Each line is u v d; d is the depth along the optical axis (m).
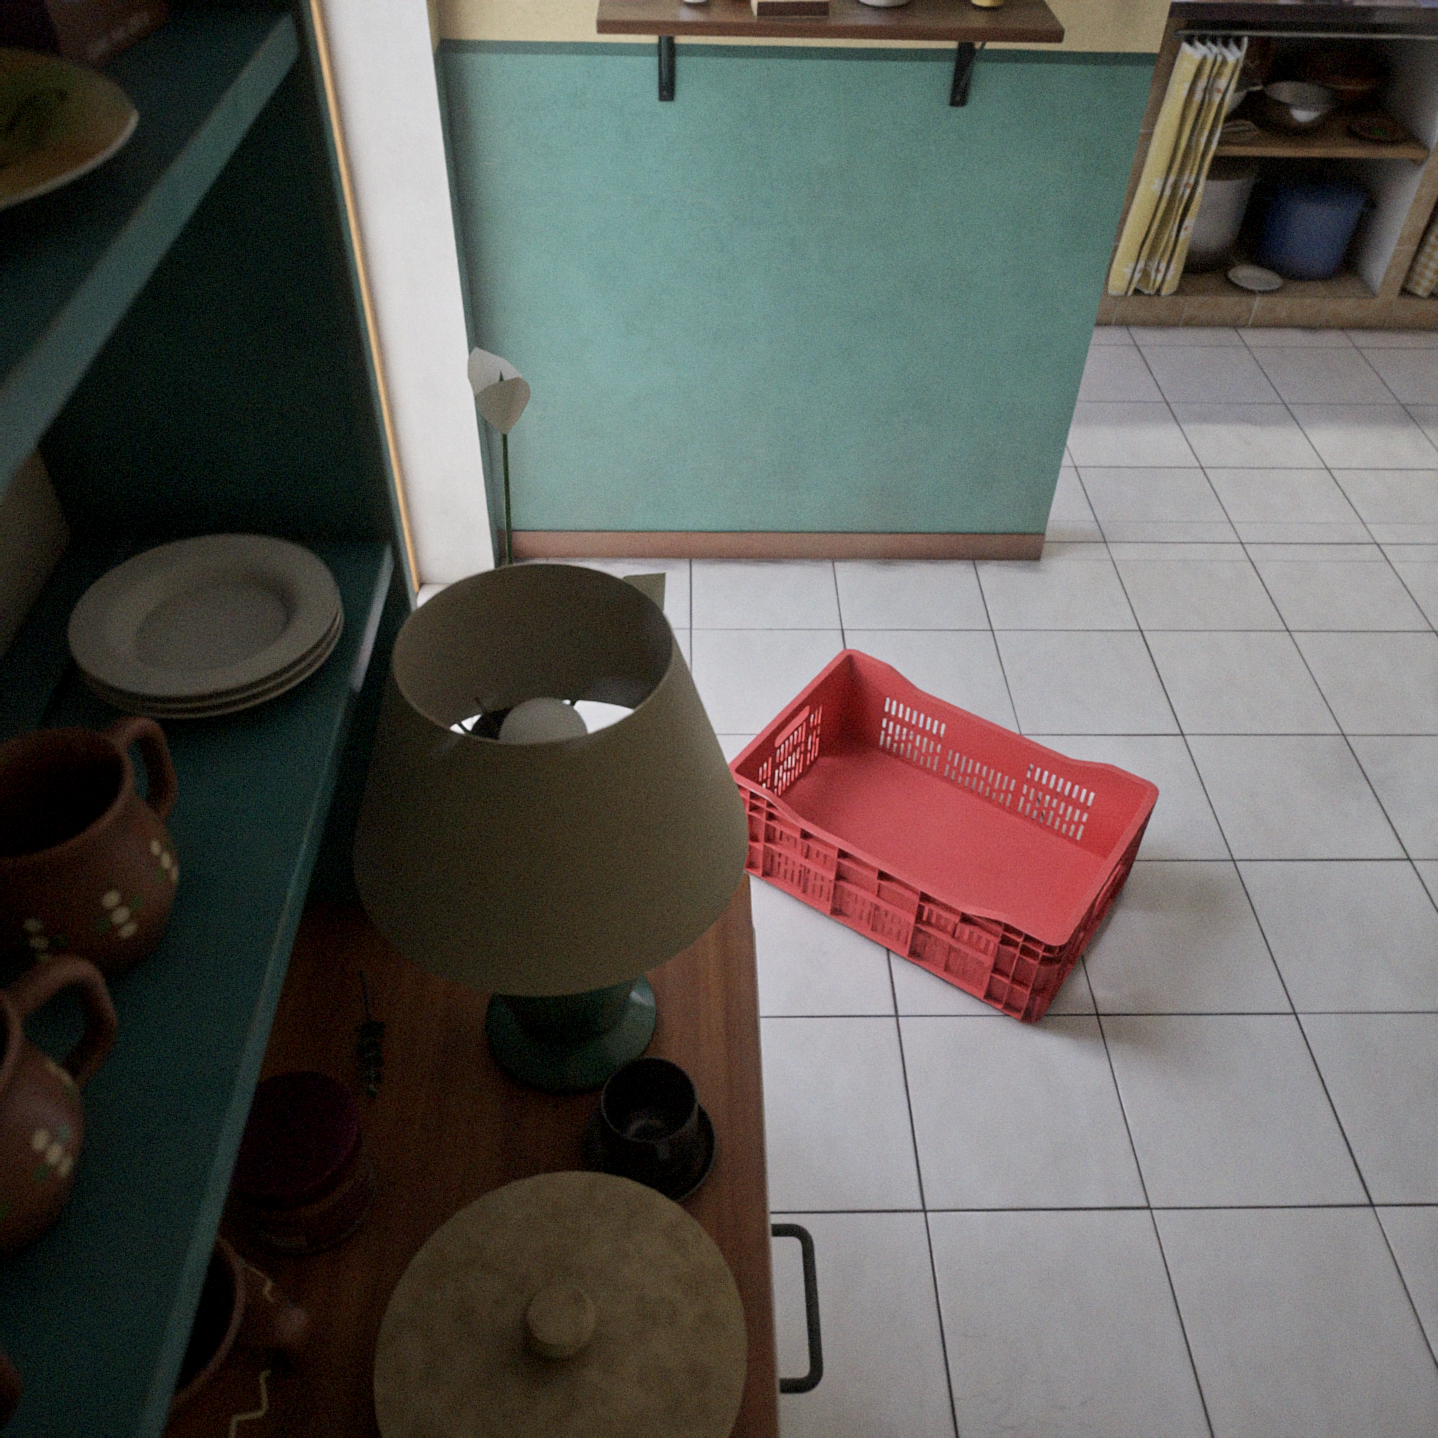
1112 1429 1.598
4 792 0.547
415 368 2.442
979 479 2.759
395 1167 0.890
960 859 2.241
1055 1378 1.640
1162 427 3.338
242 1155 0.801
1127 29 2.160
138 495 0.783
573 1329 0.694
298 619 0.702
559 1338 0.691
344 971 1.005
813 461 2.719
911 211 2.361
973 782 2.398
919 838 2.274
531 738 0.748
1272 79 3.794
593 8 2.118
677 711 0.719
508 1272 0.748
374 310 2.361
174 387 0.735
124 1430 0.438
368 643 0.753
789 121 2.248
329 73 2.061
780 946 2.116
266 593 0.737
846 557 2.882
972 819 2.310
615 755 0.686
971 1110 1.910
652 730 0.700
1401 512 3.081
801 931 2.139
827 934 2.136
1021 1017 2.003
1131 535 2.985
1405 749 2.490
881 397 2.620
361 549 0.801
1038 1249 1.760
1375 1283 1.738
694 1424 0.698
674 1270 0.756
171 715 0.665
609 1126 0.840
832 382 2.594
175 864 0.565
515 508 2.781
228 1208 0.866
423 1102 0.926
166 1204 0.495
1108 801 2.170
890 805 2.329
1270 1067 1.975
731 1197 0.880
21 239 0.415
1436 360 3.640
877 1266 1.738
